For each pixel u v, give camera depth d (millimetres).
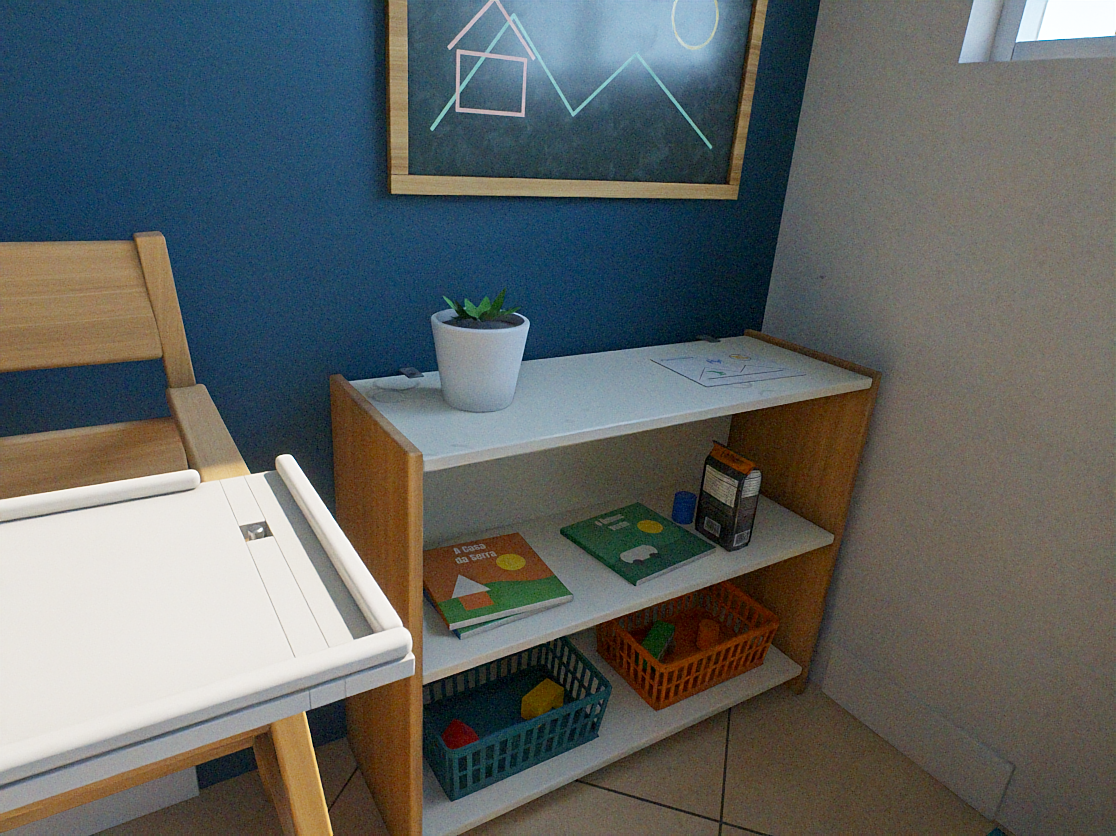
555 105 1067
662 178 1214
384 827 1130
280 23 859
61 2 752
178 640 391
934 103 1129
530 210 1118
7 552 457
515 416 947
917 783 1274
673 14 1116
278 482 567
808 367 1248
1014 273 1067
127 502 524
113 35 783
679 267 1314
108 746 317
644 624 1532
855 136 1250
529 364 1164
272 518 516
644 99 1142
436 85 968
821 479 1332
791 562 1422
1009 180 1055
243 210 909
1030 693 1135
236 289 937
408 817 1007
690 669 1405
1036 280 1044
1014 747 1169
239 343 962
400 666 388
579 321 1240
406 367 1101
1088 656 1057
